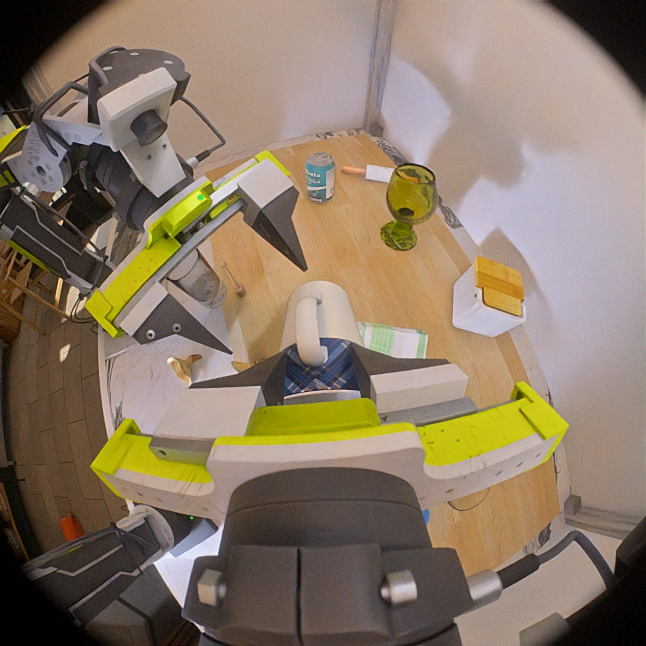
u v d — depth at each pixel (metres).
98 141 0.076
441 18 0.189
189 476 0.062
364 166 0.597
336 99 0.555
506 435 0.063
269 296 0.460
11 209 0.106
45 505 0.739
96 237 1.618
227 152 0.616
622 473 0.164
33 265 1.483
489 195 0.407
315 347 0.123
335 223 0.520
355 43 0.372
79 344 1.266
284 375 0.141
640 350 0.160
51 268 0.209
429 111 0.427
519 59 0.147
